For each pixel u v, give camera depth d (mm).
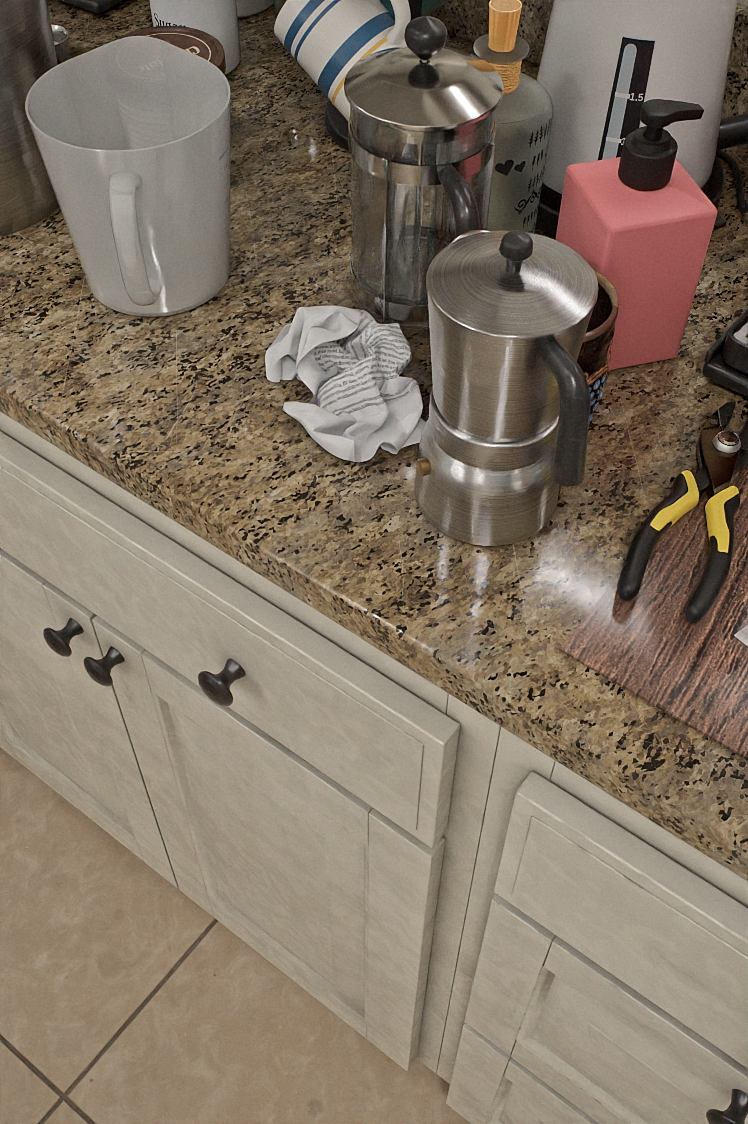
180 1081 1364
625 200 723
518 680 647
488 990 921
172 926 1484
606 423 780
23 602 1058
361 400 761
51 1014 1413
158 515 780
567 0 816
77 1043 1391
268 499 734
